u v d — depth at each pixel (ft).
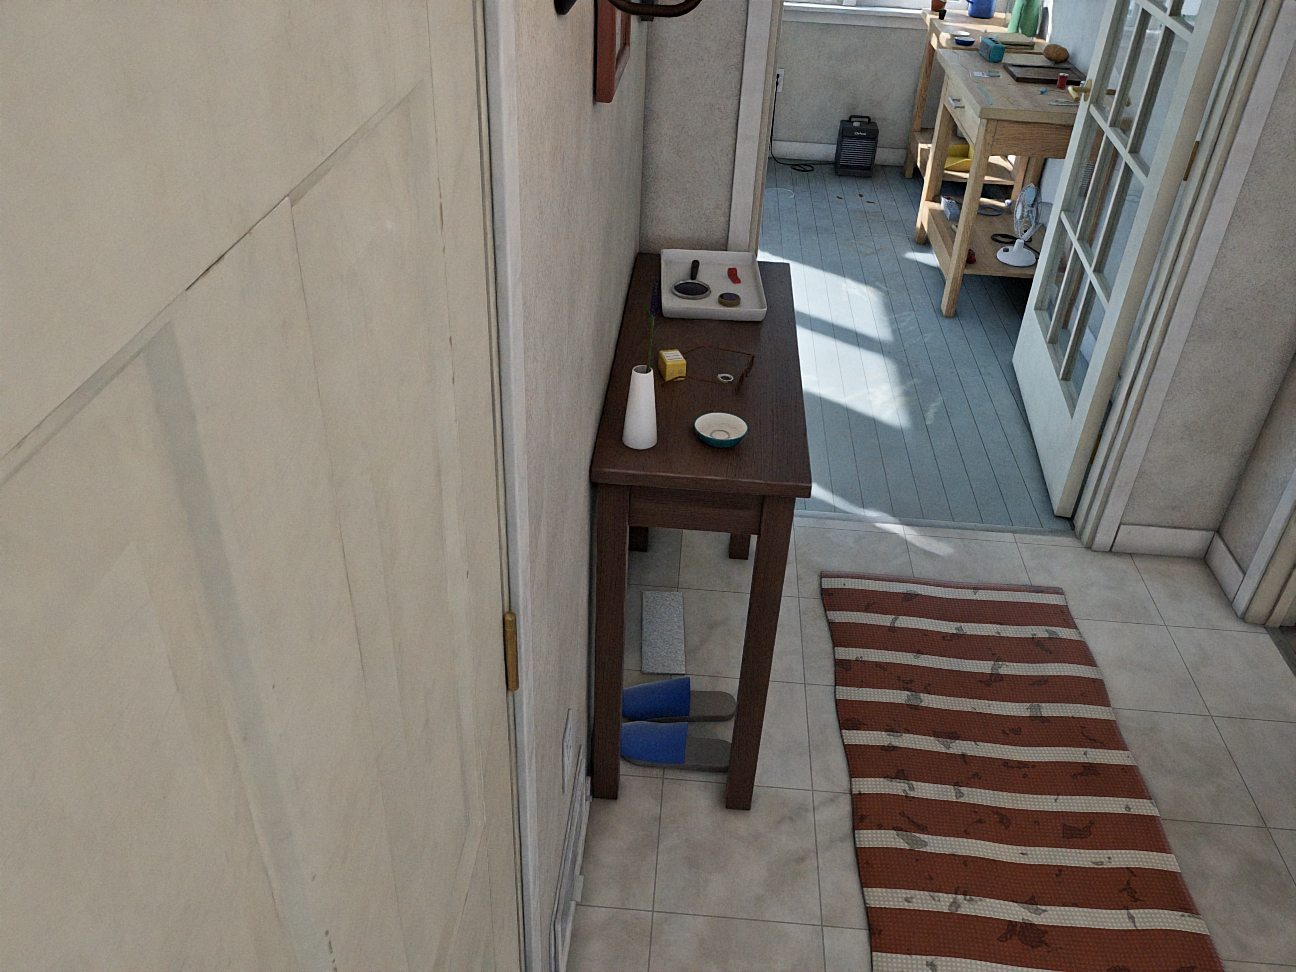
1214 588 9.037
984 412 11.402
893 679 7.897
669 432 5.681
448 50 1.993
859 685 7.814
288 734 1.427
